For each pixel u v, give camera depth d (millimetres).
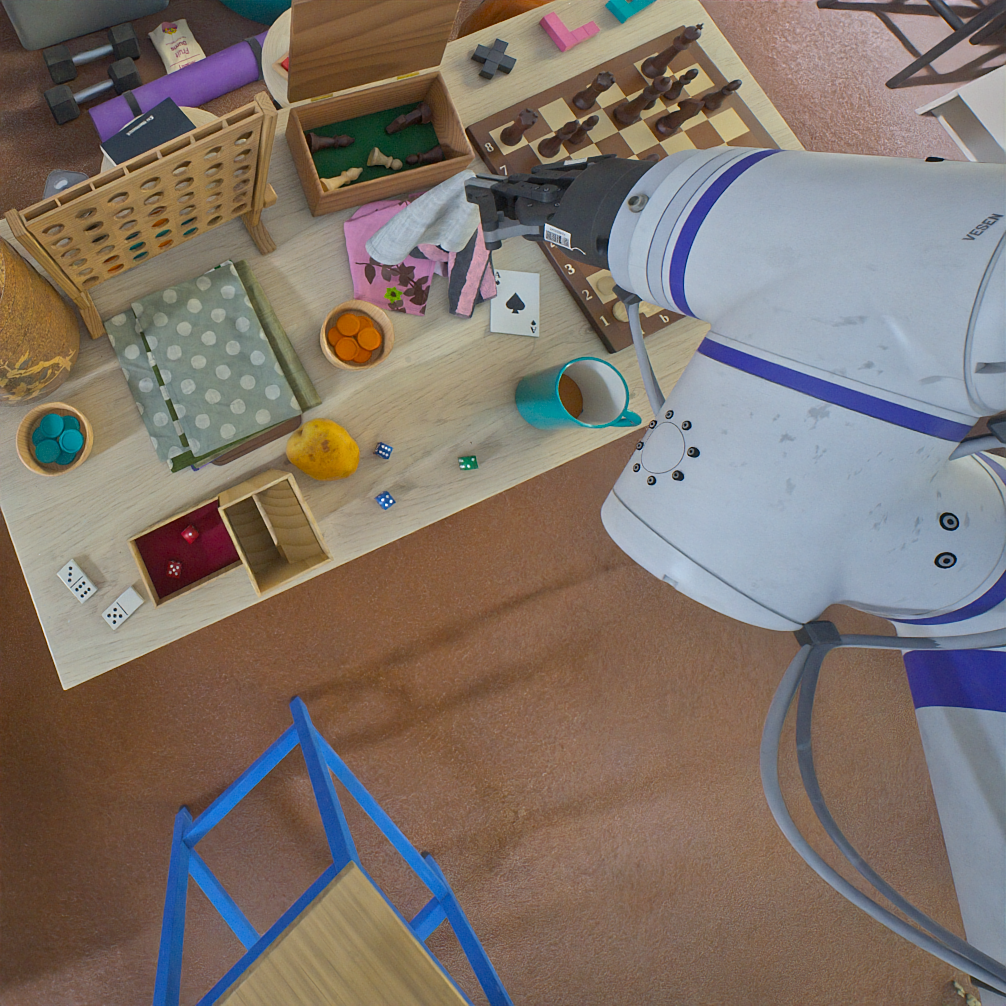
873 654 1336
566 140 786
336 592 1382
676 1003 1205
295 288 762
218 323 738
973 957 209
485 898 1249
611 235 355
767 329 274
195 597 685
